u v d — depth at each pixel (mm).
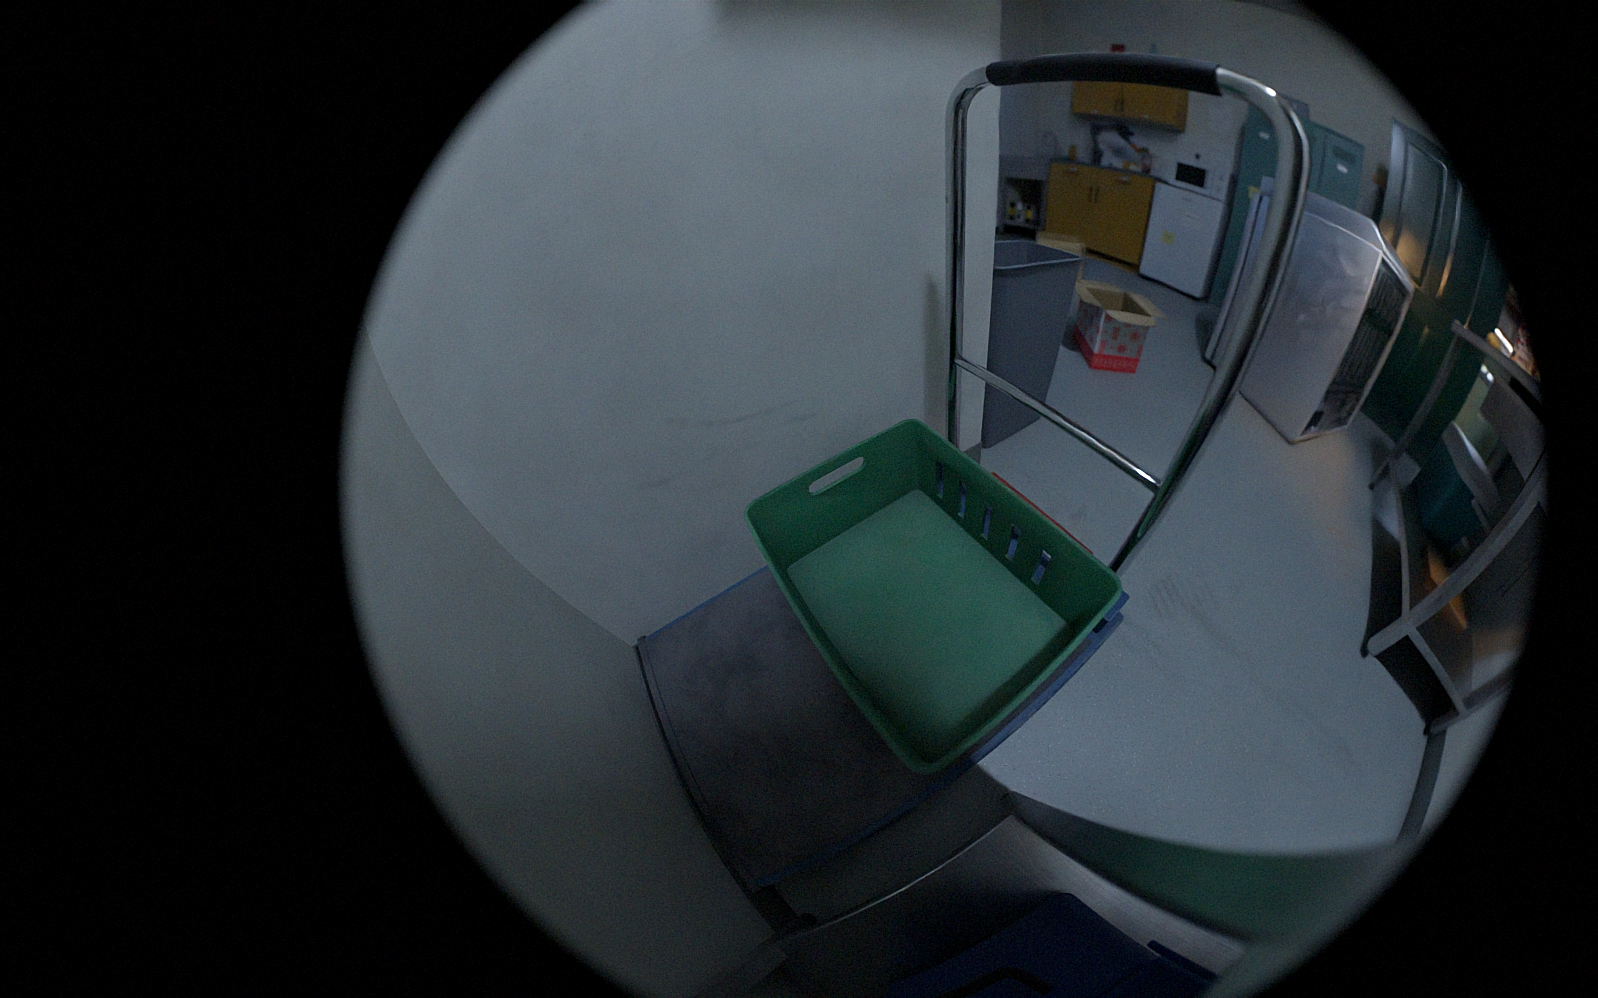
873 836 401
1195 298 2230
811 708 431
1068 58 145
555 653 277
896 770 379
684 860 220
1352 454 1037
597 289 234
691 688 427
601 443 327
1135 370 1300
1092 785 451
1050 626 511
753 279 357
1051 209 2687
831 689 453
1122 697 556
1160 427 1083
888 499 660
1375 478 845
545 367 228
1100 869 109
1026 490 901
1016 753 504
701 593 576
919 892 253
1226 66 885
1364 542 716
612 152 150
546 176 111
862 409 597
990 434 958
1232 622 628
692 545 511
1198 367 1405
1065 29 1483
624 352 296
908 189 396
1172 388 1256
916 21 202
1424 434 903
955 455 533
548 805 106
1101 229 2462
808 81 219
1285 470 954
